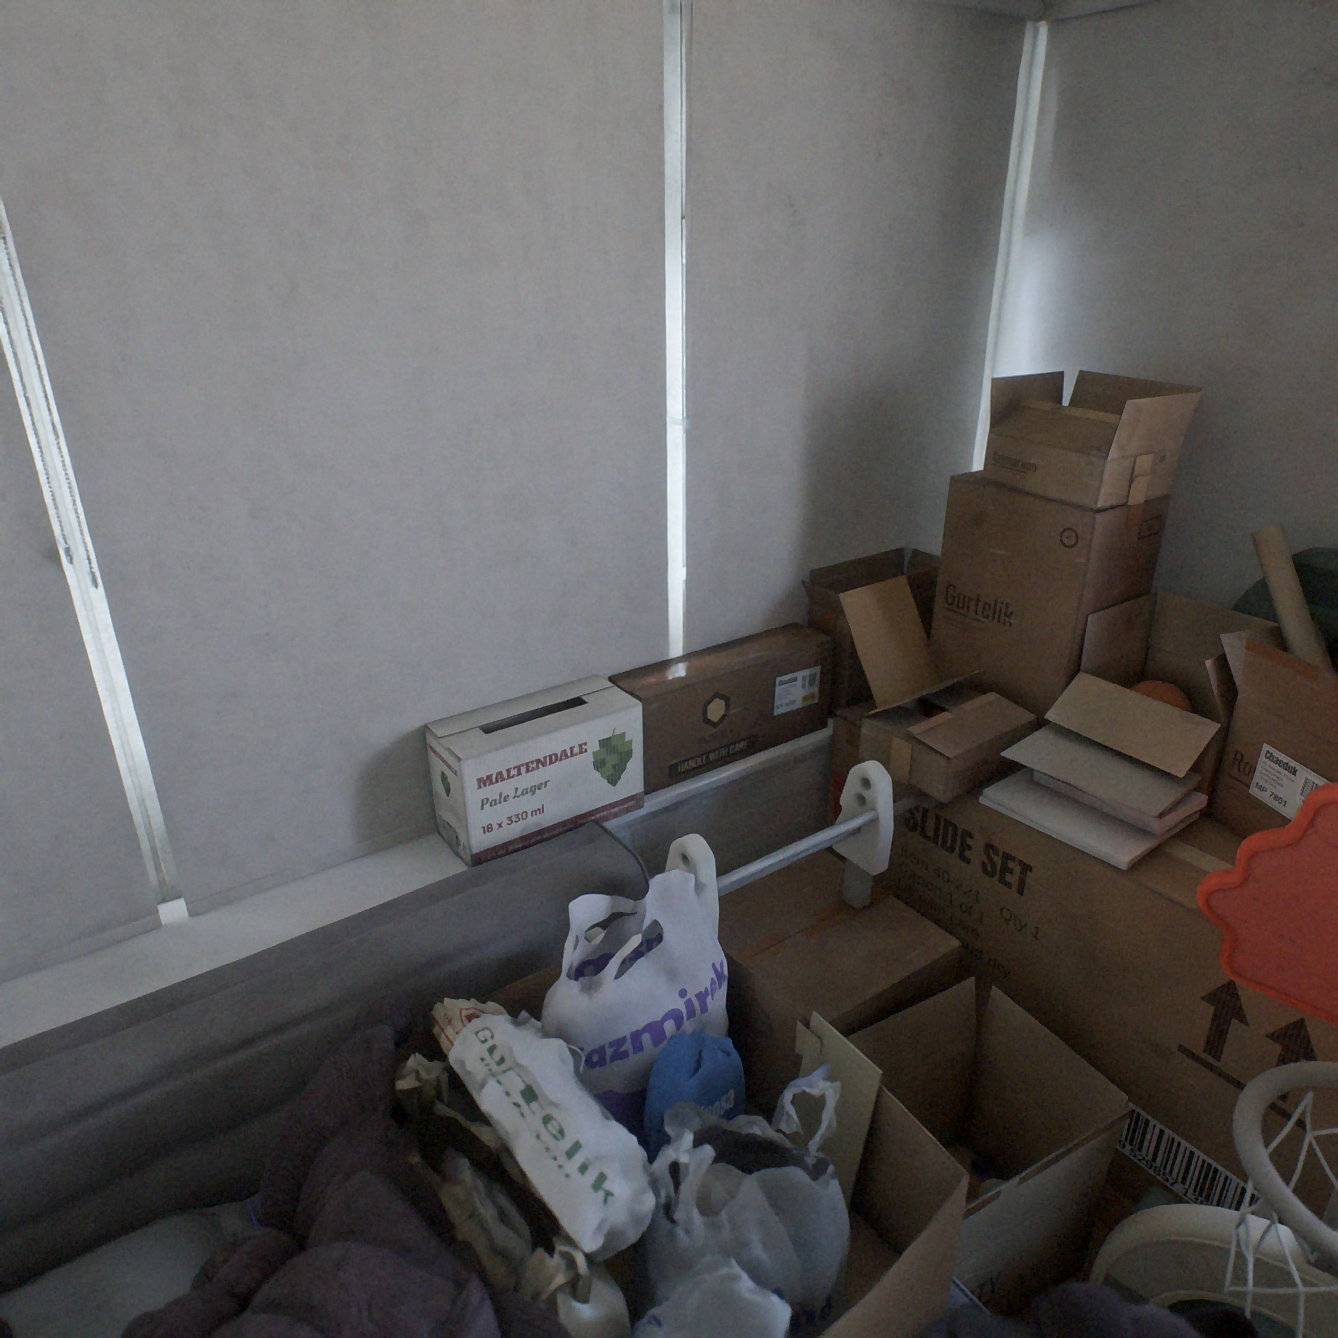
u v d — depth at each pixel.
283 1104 1.445
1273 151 1.816
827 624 2.236
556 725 1.786
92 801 1.509
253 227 1.377
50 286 1.267
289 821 1.711
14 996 1.494
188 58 1.271
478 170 1.529
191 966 1.552
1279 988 1.230
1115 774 1.773
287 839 1.720
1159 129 1.969
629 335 1.779
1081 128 2.096
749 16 1.707
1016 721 1.946
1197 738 1.746
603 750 1.856
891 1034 1.720
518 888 1.669
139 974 1.537
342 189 1.426
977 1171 1.872
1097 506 1.796
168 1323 0.895
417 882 1.747
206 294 1.371
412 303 1.538
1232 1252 1.141
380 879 1.756
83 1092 1.293
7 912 1.492
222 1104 1.383
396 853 1.828
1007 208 2.326
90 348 1.314
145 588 1.452
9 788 1.436
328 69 1.366
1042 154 2.181
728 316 1.890
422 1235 0.985
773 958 1.796
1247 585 2.045
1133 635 2.031
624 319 1.763
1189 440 2.070
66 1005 1.476
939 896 2.039
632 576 1.965
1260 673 1.662
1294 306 1.850
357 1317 0.878
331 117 1.388
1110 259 2.114
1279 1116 1.546
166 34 1.249
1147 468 1.825
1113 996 1.747
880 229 2.037
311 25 1.337
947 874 2.005
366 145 1.425
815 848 1.787
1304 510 1.921
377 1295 0.899
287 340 1.451
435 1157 1.379
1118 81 2.011
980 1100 1.862
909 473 2.340
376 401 1.556
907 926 1.876
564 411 1.755
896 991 1.752
